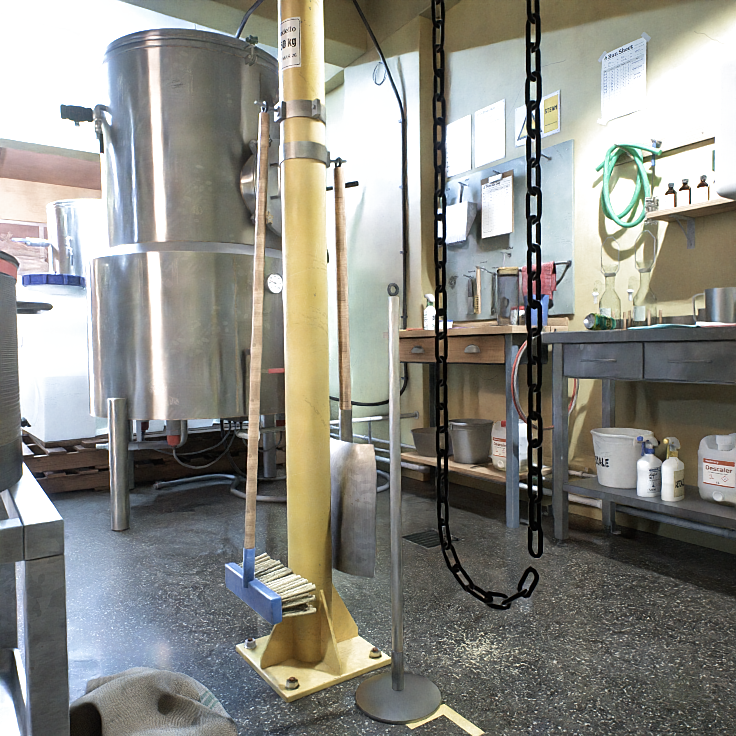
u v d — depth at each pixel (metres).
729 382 1.906
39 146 5.746
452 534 2.612
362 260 4.117
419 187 3.601
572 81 2.850
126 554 2.413
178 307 2.696
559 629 1.724
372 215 4.005
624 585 2.033
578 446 2.883
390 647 1.633
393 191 3.810
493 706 1.359
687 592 1.969
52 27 4.539
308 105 1.485
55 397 3.564
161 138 2.756
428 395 3.660
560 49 2.899
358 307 4.174
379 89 3.899
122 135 2.819
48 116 5.704
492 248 3.275
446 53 3.549
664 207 2.504
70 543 2.563
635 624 1.749
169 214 2.765
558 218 2.918
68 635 1.730
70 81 5.450
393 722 1.298
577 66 2.825
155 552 2.432
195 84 2.759
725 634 1.682
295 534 1.530
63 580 0.684
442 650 1.613
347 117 4.215
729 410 2.320
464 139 3.443
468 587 0.612
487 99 3.294
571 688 1.427
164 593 2.019
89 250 5.179
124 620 1.821
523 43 3.081
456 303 3.520
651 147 2.459
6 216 8.612
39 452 3.806
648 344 2.099
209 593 2.014
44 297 3.730
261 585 1.443
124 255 2.726
